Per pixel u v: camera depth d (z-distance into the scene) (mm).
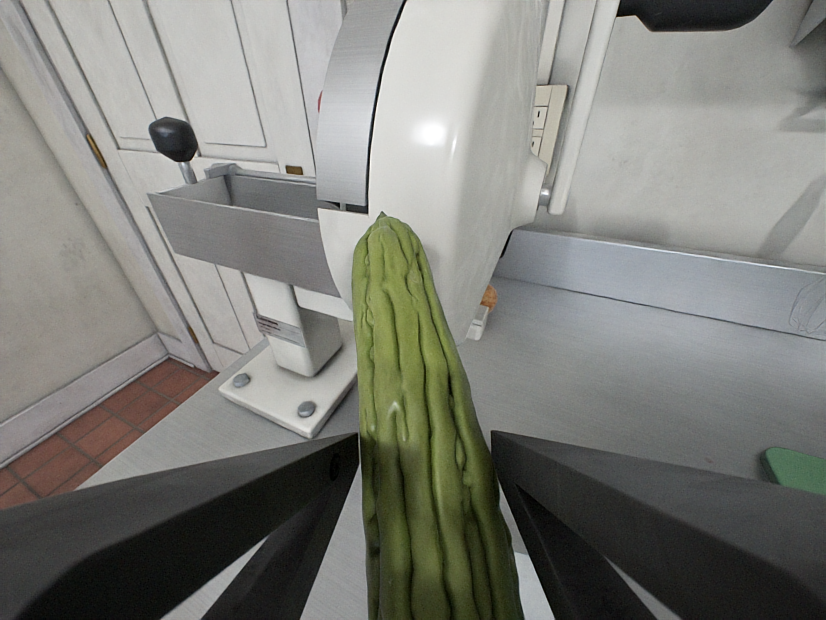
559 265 552
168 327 1590
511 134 185
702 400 369
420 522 67
